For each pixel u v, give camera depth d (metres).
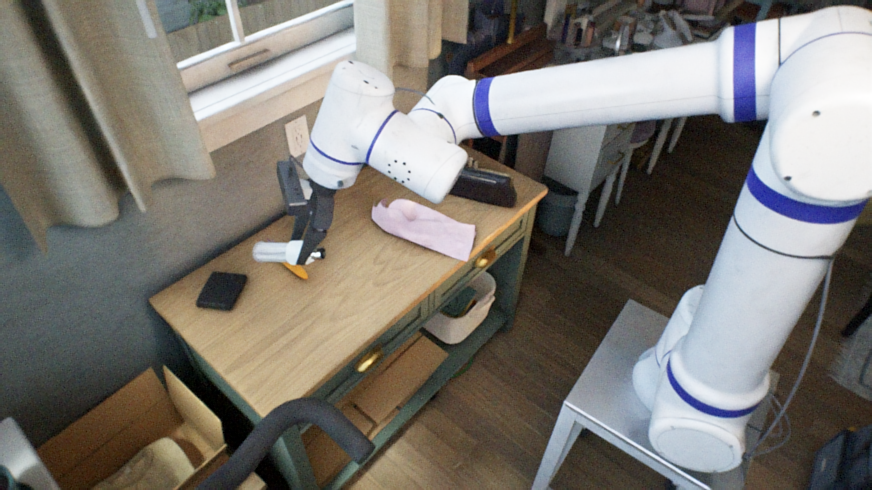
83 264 1.228
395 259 1.502
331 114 0.856
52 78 0.913
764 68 0.684
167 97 1.051
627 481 1.833
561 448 1.370
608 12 2.574
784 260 0.678
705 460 0.974
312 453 1.724
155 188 1.274
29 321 1.195
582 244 2.624
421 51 1.553
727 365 0.834
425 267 1.484
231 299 1.365
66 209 1.057
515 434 1.939
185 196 1.348
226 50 1.333
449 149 0.863
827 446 1.816
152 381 1.437
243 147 1.410
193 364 1.588
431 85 1.892
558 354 2.181
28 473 1.106
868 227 2.773
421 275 1.463
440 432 1.936
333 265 1.479
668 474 1.169
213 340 1.299
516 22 1.918
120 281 1.323
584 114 0.834
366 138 0.856
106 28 0.961
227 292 1.380
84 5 0.925
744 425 0.938
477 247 1.547
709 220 2.774
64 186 1.011
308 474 1.466
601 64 0.813
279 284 1.427
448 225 1.537
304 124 1.524
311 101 1.488
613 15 2.551
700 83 0.737
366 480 1.810
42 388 1.300
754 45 0.690
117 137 1.007
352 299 1.399
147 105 1.073
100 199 1.052
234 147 1.389
